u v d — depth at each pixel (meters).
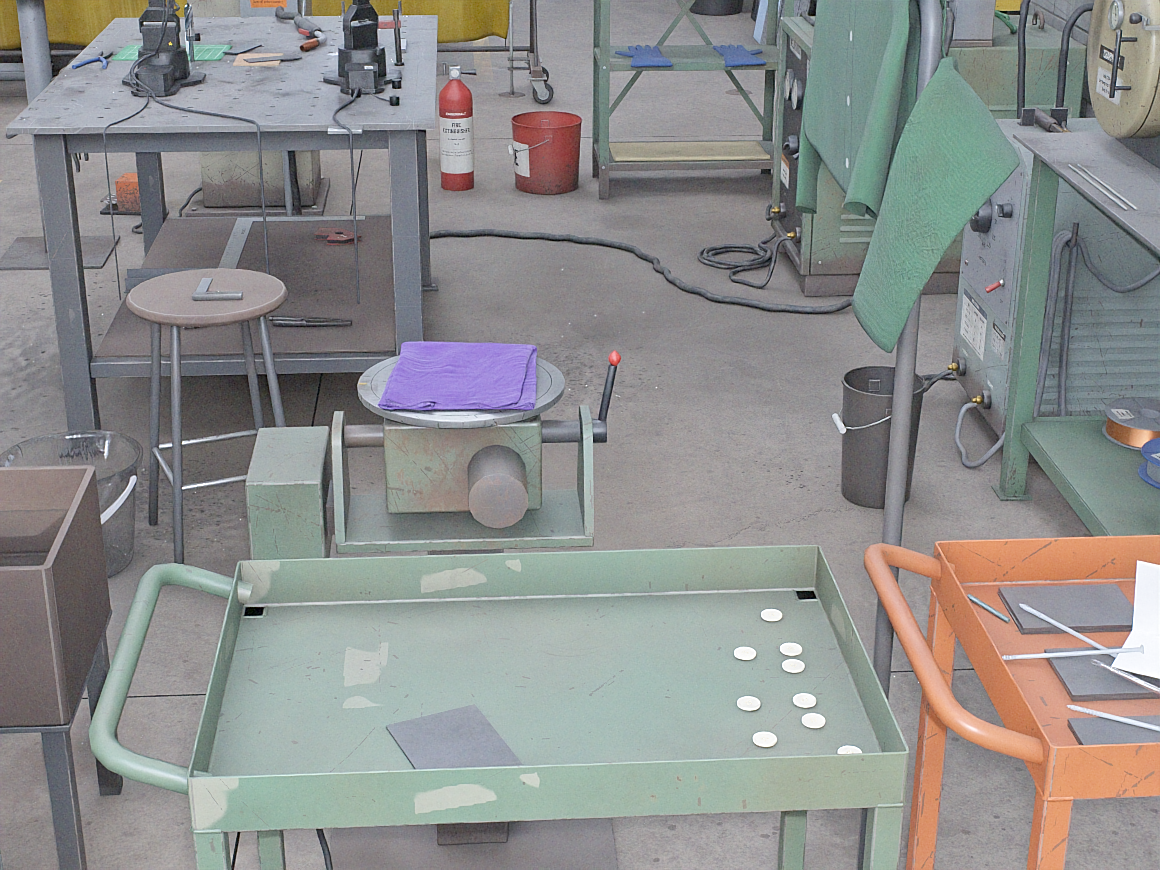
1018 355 4.209
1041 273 4.125
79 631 2.813
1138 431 4.103
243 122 4.236
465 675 1.994
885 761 1.747
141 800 3.154
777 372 5.133
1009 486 4.332
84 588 2.857
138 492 4.352
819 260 5.710
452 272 5.993
